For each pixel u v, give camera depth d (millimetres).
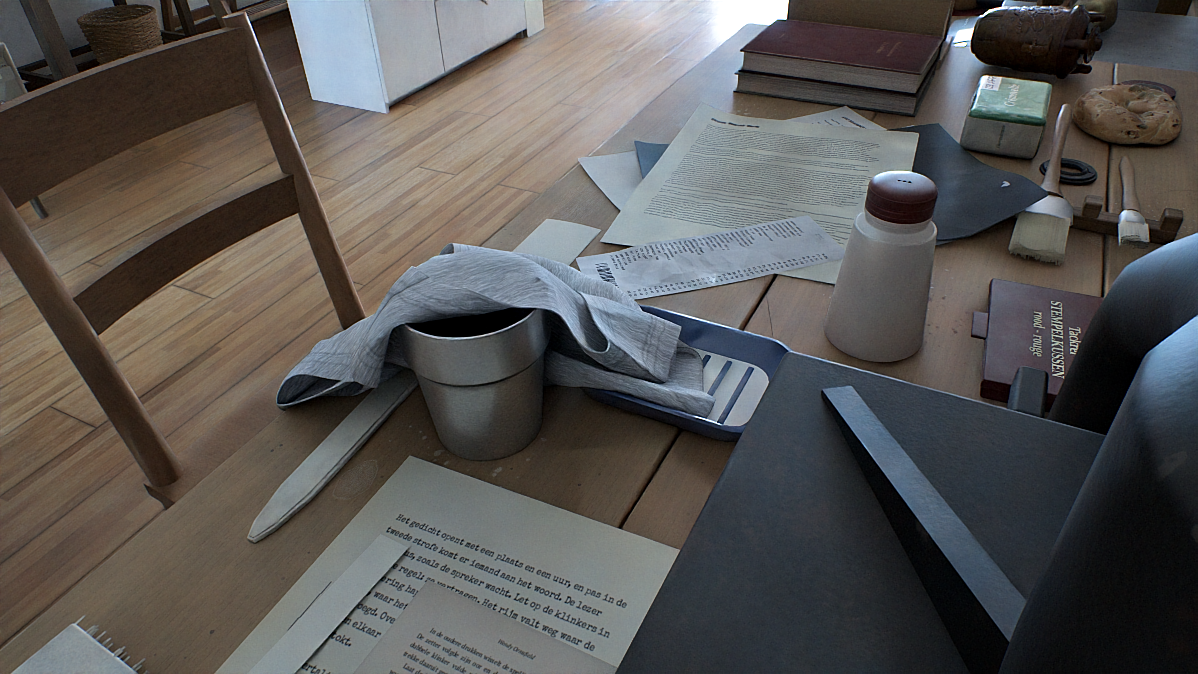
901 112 813
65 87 764
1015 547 215
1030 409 258
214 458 916
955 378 492
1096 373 261
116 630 372
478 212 2309
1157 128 725
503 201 2357
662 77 3129
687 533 405
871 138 762
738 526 224
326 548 400
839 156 732
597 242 635
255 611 377
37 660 347
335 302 1078
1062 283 569
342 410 487
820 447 247
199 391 1718
